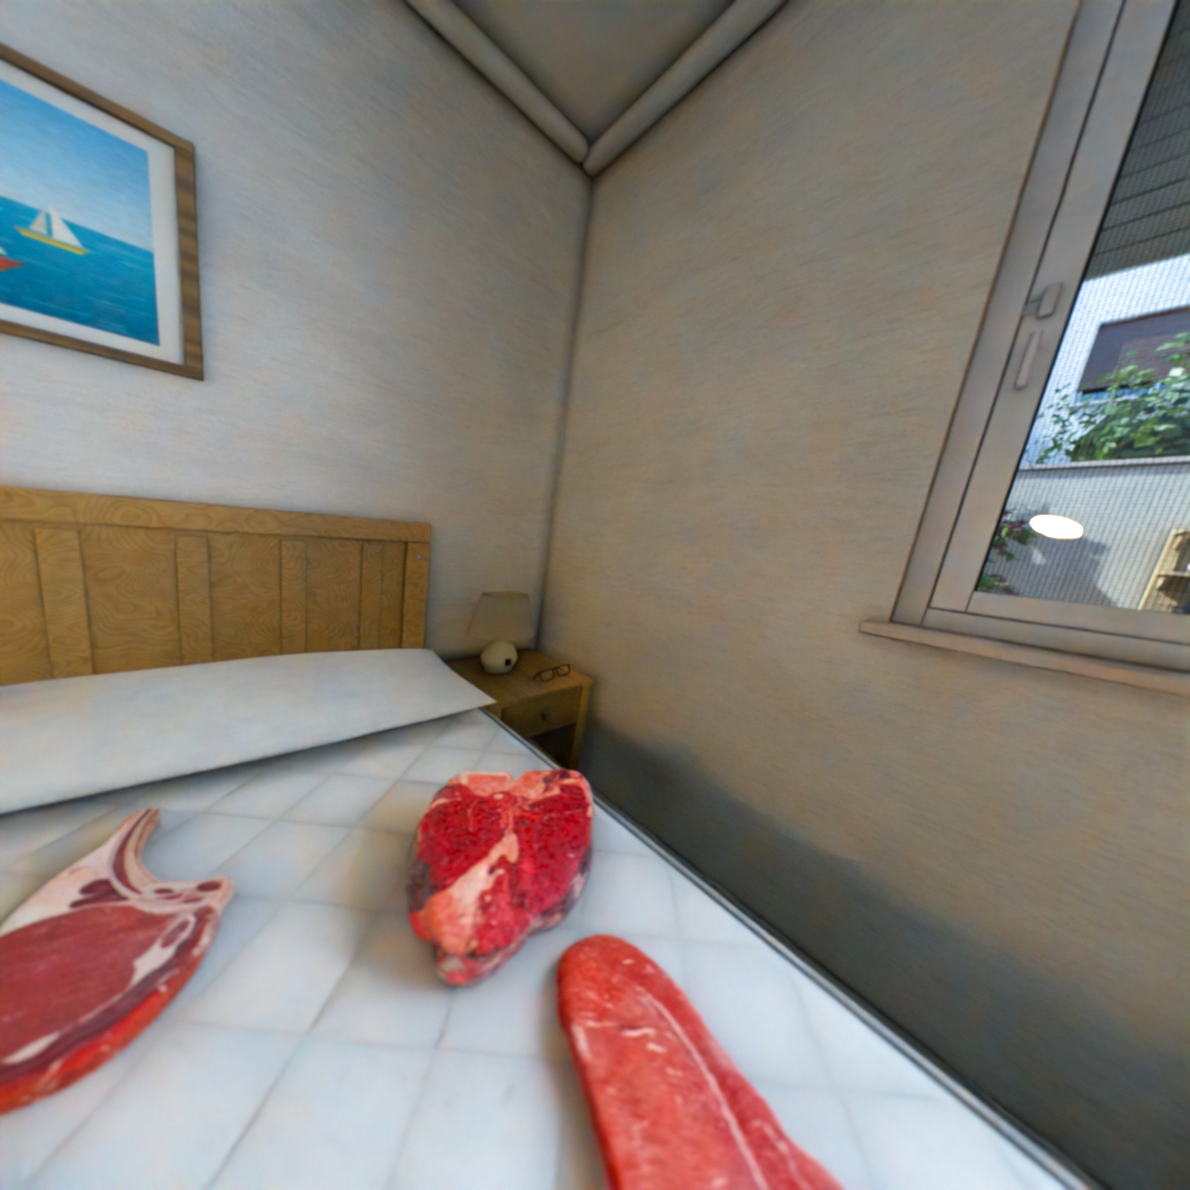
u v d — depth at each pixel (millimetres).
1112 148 493
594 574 1172
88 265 610
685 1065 259
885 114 633
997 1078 564
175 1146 218
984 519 584
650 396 1000
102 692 527
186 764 467
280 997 289
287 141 723
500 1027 283
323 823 456
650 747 1027
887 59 629
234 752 494
